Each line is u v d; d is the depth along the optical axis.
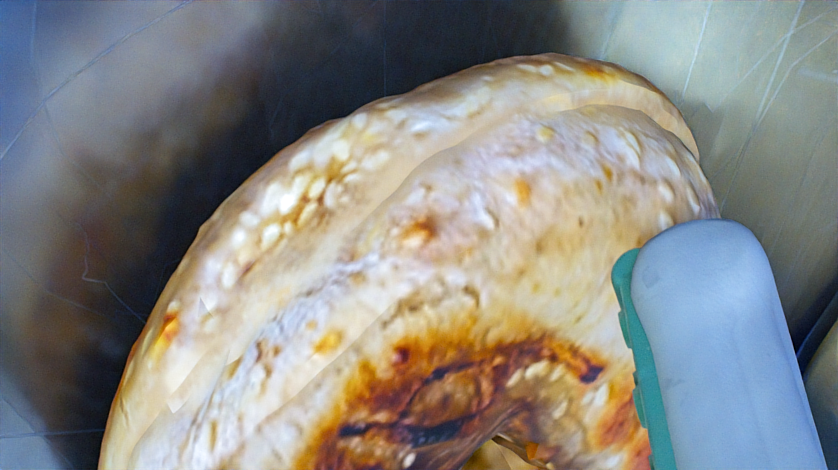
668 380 0.096
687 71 0.194
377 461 0.138
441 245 0.130
